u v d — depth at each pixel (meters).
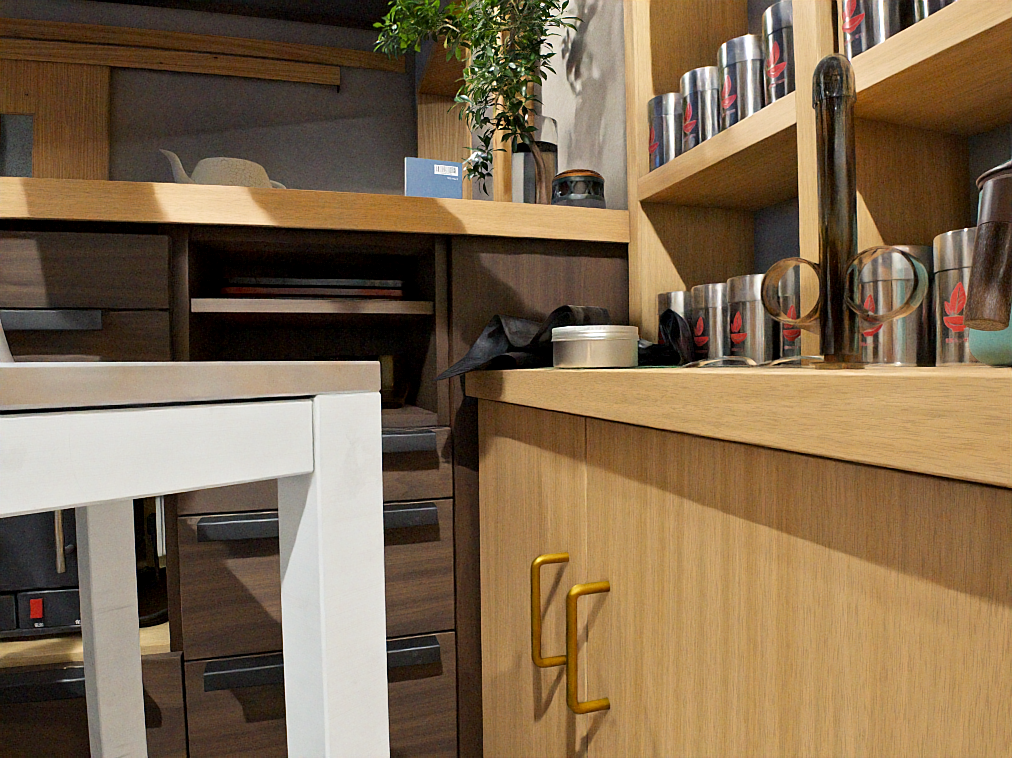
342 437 0.314
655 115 0.874
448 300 0.918
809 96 0.594
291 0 2.749
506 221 0.886
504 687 0.779
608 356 0.574
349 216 0.823
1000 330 0.291
